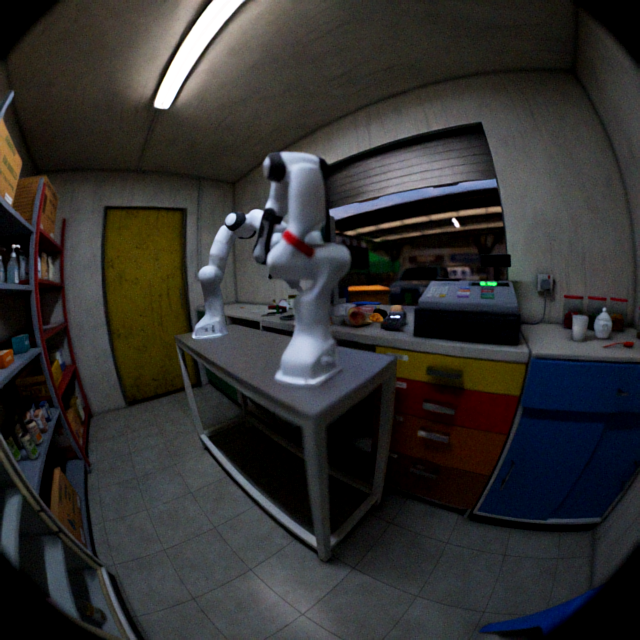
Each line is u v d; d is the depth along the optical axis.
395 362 0.750
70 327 1.262
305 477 1.101
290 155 0.614
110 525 0.448
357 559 0.546
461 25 0.359
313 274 0.660
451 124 0.916
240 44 0.607
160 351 2.047
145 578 0.262
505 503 0.493
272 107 1.224
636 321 0.337
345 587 0.408
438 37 0.498
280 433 1.524
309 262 0.639
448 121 0.922
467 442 0.646
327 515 0.510
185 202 2.082
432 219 6.700
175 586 0.290
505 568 0.255
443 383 0.714
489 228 7.425
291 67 0.846
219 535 0.642
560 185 0.598
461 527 0.579
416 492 0.792
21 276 0.559
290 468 1.179
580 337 0.450
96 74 0.371
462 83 0.768
